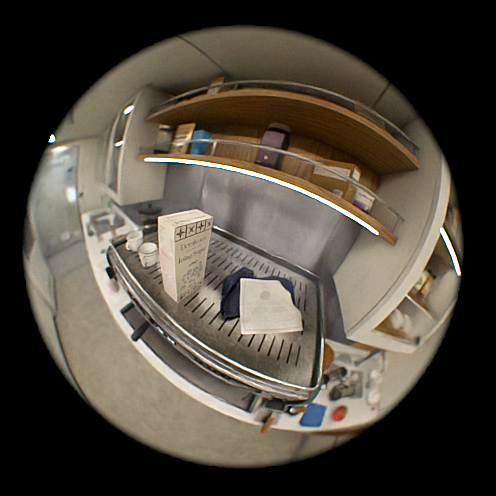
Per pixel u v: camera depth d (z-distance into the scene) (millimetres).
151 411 319
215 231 680
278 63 127
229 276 367
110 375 394
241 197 557
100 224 1005
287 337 260
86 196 952
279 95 172
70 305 588
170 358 356
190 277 270
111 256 288
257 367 186
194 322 241
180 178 659
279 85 257
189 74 203
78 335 434
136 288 249
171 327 212
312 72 120
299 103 175
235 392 305
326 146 337
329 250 473
